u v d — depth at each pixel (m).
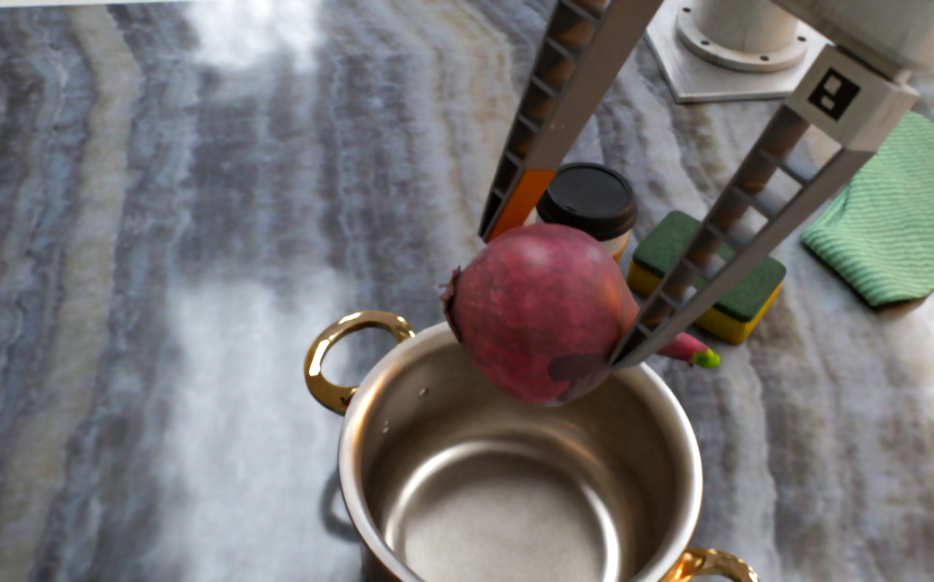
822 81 0.308
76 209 0.735
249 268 0.706
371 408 0.520
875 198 0.787
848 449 0.633
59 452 0.595
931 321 0.714
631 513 0.578
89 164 0.769
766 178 0.349
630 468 0.579
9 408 0.614
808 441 0.635
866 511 0.603
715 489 0.607
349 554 0.562
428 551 0.563
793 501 0.604
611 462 0.594
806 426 0.643
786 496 0.607
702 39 0.908
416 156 0.801
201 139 0.798
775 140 0.330
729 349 0.683
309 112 0.830
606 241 0.617
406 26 0.926
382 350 0.663
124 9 0.915
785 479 0.615
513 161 0.392
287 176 0.774
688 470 0.502
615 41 0.371
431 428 0.602
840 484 0.615
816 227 0.752
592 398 0.578
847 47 0.313
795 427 0.642
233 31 0.903
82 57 0.861
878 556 0.583
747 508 0.599
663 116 0.858
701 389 0.658
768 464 0.622
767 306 0.698
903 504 0.608
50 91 0.827
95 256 0.704
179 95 0.834
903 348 0.694
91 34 0.885
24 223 0.722
